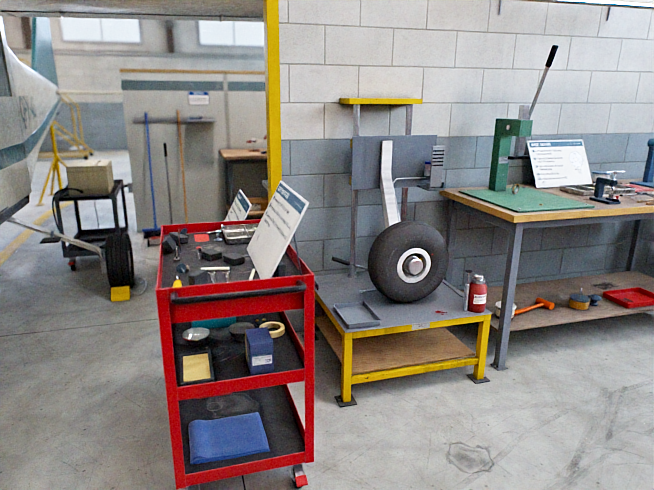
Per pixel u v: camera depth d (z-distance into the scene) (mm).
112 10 3281
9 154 3302
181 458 1714
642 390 2585
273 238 1763
